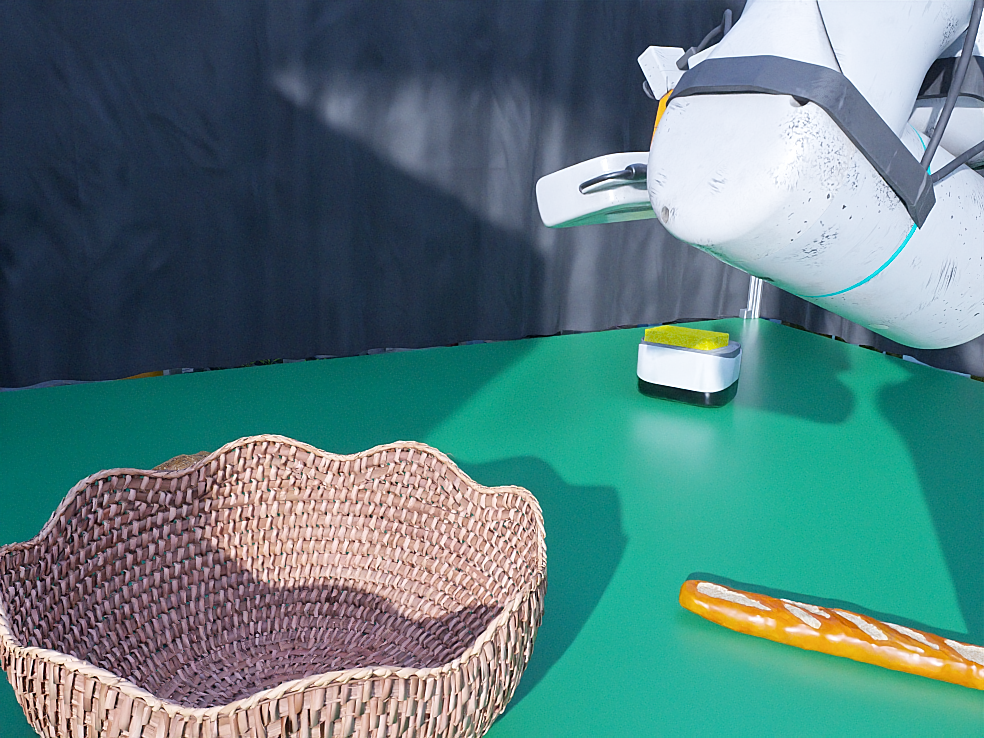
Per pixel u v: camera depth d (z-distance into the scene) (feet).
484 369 4.664
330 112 4.498
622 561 2.696
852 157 1.268
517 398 4.207
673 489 3.234
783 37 1.281
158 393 4.101
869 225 1.335
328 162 4.561
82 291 4.138
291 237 4.553
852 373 4.829
